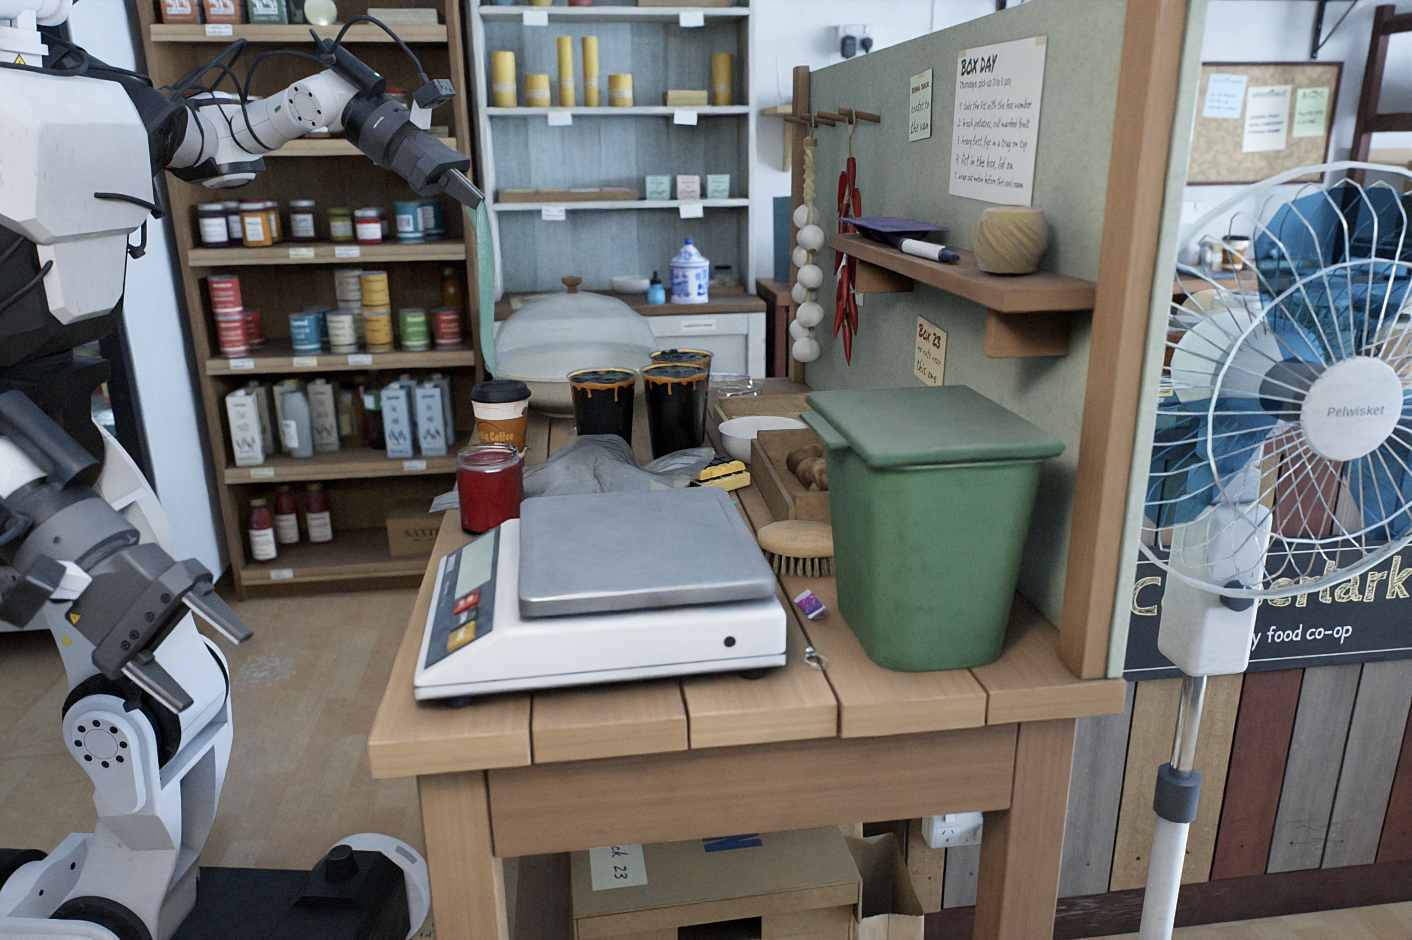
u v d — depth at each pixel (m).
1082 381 0.850
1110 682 0.833
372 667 2.627
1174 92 0.696
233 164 1.533
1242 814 1.657
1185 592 1.061
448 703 0.803
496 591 0.855
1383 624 1.563
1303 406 0.860
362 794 2.108
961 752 0.853
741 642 0.813
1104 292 0.765
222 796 2.107
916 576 0.812
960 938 1.667
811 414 0.891
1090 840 1.631
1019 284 0.808
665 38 2.999
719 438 1.543
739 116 3.065
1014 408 0.986
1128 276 0.733
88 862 1.312
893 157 1.314
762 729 0.803
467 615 0.826
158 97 1.263
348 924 1.492
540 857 1.616
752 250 3.022
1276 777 1.643
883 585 0.824
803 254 1.645
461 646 0.786
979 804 0.872
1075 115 0.839
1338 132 3.385
